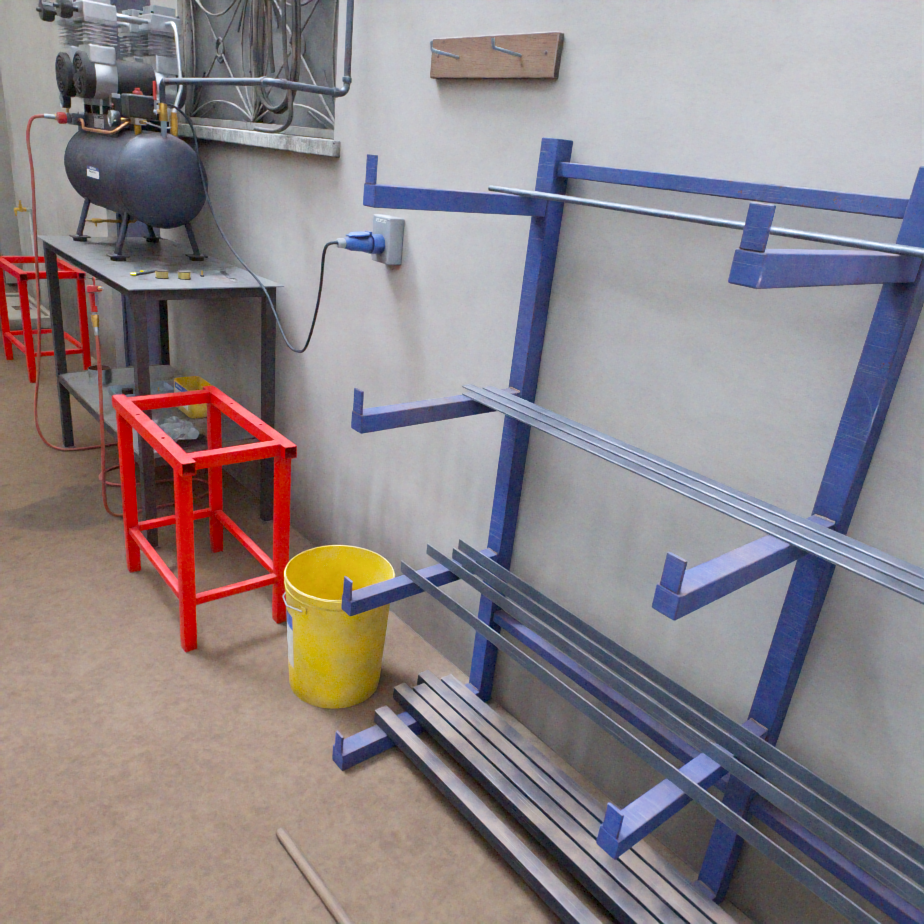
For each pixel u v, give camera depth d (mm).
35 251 3185
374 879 1615
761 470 1432
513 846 1624
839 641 1370
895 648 1296
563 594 1901
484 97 1824
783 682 1404
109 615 2373
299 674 2075
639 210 1375
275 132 2493
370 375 2413
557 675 1968
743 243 851
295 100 2600
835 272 953
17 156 5549
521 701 2100
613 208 1419
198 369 3526
